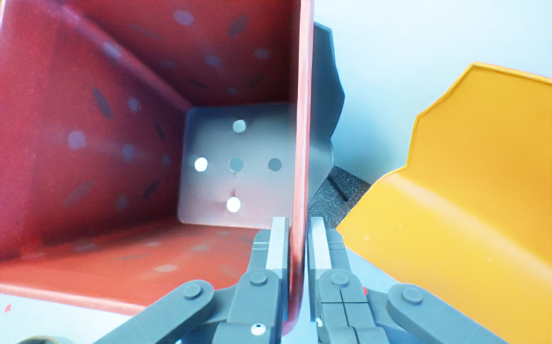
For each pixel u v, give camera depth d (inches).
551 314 22.54
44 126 7.74
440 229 27.97
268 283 3.35
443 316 2.78
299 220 4.26
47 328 18.39
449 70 25.96
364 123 39.37
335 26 30.48
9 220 7.01
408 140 36.22
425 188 29.04
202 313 3.08
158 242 9.50
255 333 2.47
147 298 5.15
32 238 7.47
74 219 8.46
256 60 9.58
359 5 26.92
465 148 24.61
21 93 7.24
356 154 46.43
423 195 29.13
